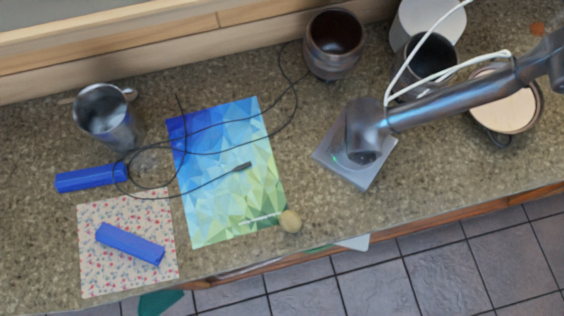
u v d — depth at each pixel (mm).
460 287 1783
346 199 879
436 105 666
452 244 1839
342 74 863
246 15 870
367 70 974
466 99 632
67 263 835
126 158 904
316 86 960
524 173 899
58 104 942
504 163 906
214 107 942
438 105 664
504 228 1864
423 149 915
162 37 866
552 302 1767
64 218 863
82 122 822
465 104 638
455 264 1812
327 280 1788
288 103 946
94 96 835
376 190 885
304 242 851
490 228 1862
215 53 962
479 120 902
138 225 858
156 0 703
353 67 858
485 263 1815
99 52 859
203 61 978
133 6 699
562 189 1754
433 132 927
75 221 861
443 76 789
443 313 1751
